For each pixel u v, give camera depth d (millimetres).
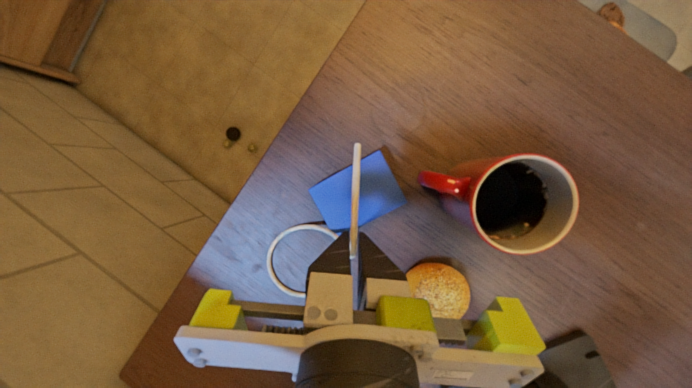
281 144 309
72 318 413
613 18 500
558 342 294
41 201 558
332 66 294
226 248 330
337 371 95
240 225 325
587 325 294
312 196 291
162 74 1092
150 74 1097
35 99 875
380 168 280
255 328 338
